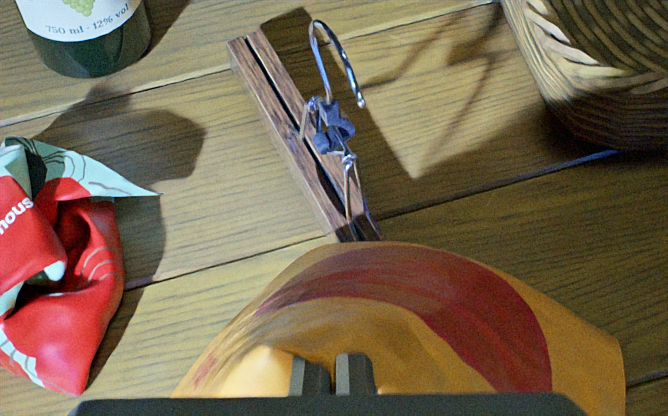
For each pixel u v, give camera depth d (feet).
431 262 1.389
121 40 1.955
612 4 2.063
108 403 0.622
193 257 1.812
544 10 1.724
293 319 0.978
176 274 1.802
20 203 1.692
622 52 1.998
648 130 1.798
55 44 1.925
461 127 1.940
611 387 1.396
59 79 2.034
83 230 1.805
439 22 2.079
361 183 1.638
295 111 1.874
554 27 1.696
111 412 0.610
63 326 1.650
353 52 2.045
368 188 1.875
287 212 1.854
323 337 0.850
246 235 1.832
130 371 1.703
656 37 2.014
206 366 1.211
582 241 1.803
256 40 1.966
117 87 2.019
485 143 1.919
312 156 1.841
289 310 1.066
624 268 1.772
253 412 0.606
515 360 1.212
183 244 1.827
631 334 1.707
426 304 1.132
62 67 1.986
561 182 1.868
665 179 1.864
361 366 0.797
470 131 1.935
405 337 0.962
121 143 1.947
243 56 1.947
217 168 1.910
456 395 0.624
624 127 1.782
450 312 1.159
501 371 1.139
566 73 1.705
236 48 1.958
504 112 1.955
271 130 1.898
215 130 1.956
